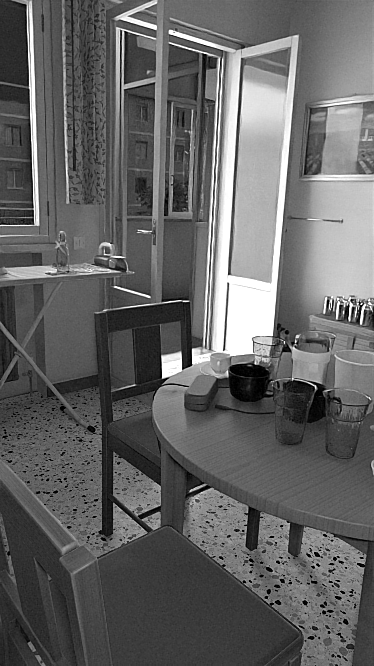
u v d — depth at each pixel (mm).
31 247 2821
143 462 1628
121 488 2207
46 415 2894
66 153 2740
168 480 1321
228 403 1262
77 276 2442
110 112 2956
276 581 1705
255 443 1061
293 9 3744
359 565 1797
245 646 898
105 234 3171
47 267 2641
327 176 3690
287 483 915
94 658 592
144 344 1856
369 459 1014
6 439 2597
